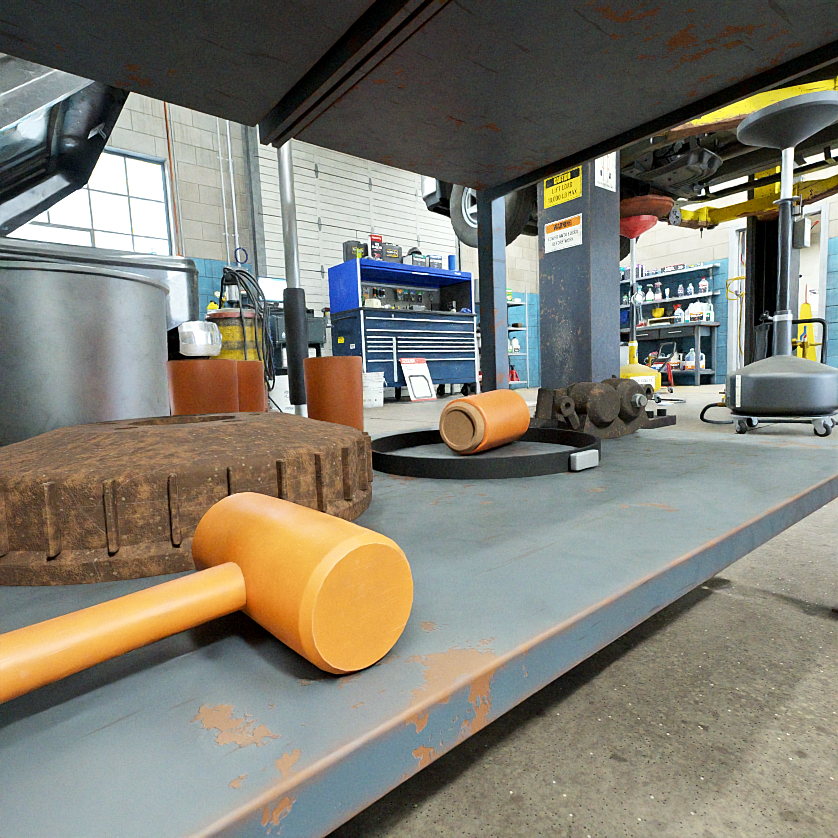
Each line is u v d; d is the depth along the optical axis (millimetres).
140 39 547
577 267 2854
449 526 360
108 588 278
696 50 608
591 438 648
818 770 425
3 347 788
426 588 258
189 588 195
